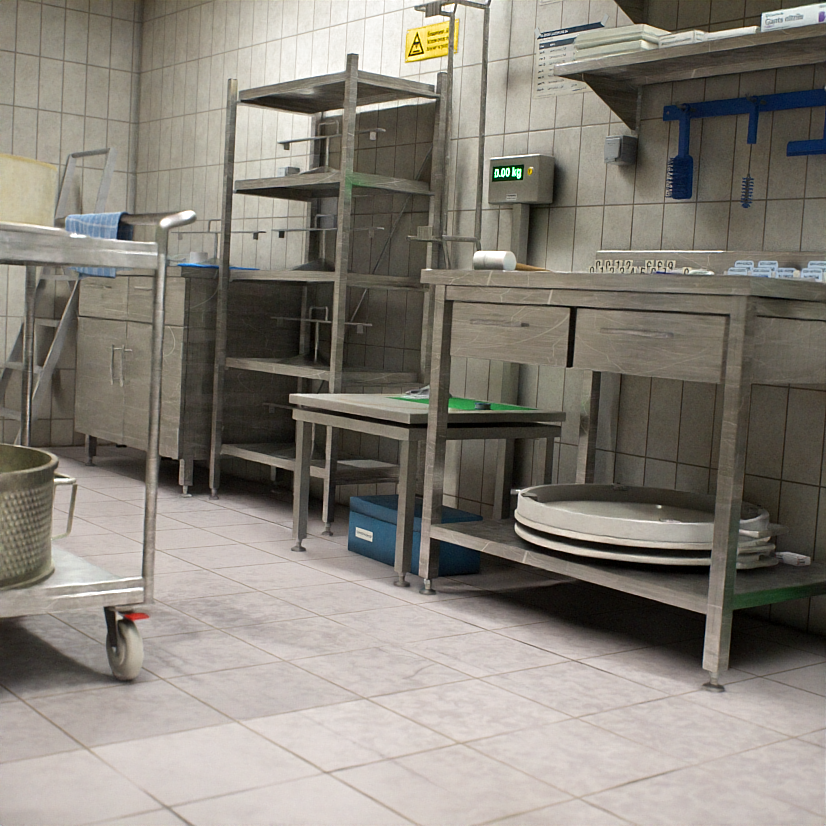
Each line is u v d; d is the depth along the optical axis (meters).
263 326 5.098
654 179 3.735
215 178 5.772
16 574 2.463
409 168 4.650
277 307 5.130
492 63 4.290
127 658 2.562
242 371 5.060
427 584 3.536
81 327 5.623
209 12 5.806
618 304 2.956
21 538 2.468
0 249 2.301
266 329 5.109
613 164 3.831
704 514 3.465
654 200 3.735
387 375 4.467
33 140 6.073
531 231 4.147
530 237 4.151
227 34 5.679
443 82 4.444
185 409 4.919
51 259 2.362
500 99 4.260
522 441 4.188
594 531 3.039
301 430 3.998
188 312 4.891
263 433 5.150
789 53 3.319
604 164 3.891
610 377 3.879
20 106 6.016
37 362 6.200
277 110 4.958
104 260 2.428
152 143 6.261
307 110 5.026
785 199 3.378
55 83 6.110
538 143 4.118
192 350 4.911
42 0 6.028
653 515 3.395
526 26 4.157
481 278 3.281
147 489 2.542
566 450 4.029
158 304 2.510
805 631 3.339
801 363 2.928
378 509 3.943
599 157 3.907
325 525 4.342
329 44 5.049
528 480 4.167
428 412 3.504
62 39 6.109
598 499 3.615
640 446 3.786
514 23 4.202
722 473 2.719
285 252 5.314
